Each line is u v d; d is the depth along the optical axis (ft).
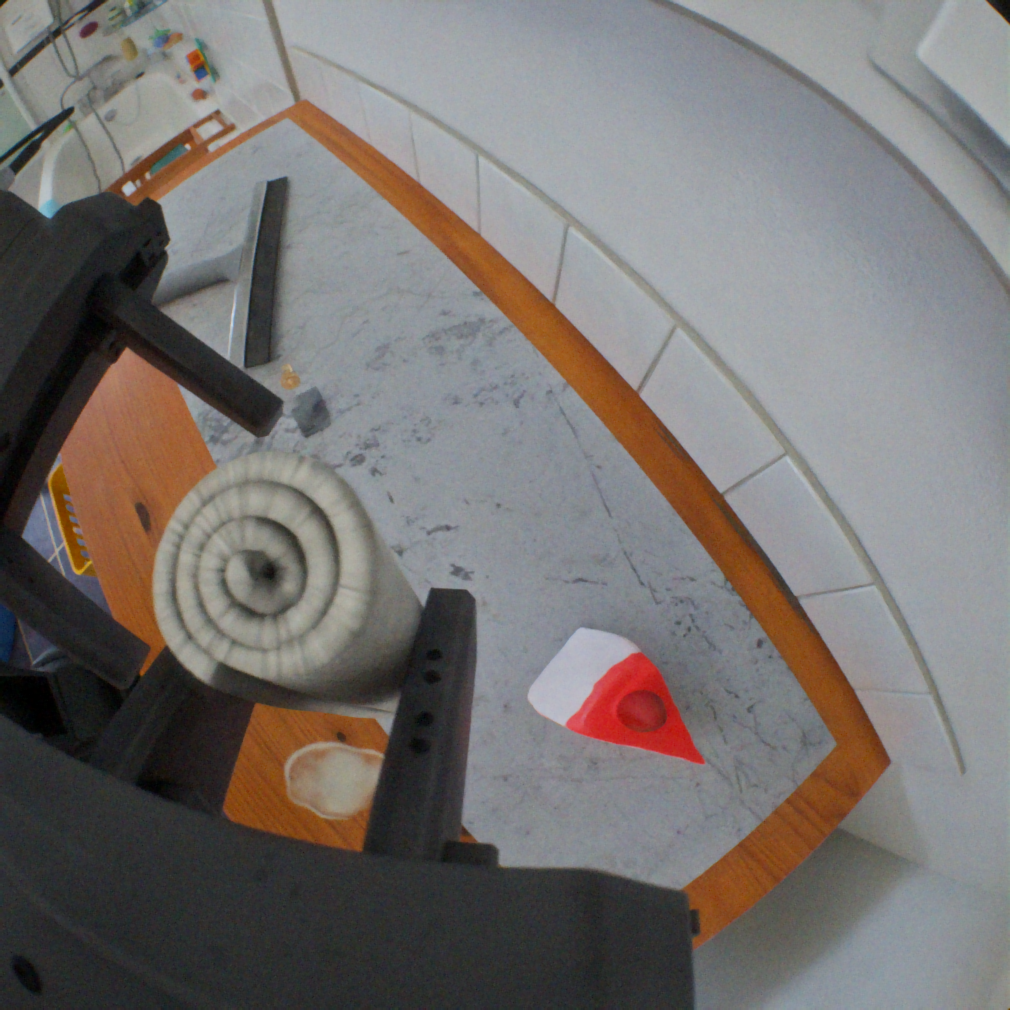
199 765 0.240
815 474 0.874
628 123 0.662
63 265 0.241
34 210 0.232
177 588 0.195
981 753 0.655
